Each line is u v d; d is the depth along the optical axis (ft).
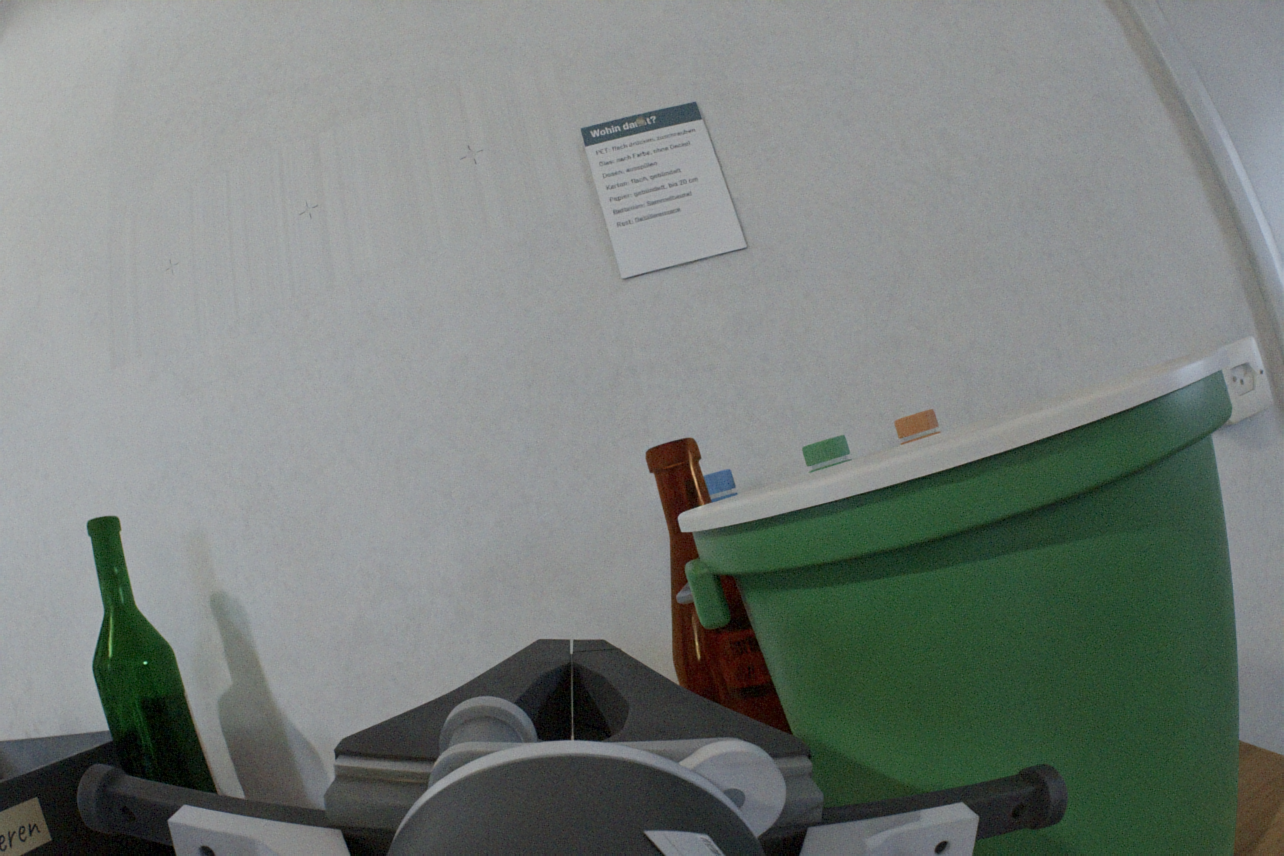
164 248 1.813
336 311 1.800
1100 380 1.835
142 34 1.924
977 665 0.521
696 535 0.749
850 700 0.601
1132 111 1.969
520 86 1.902
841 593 0.586
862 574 0.568
